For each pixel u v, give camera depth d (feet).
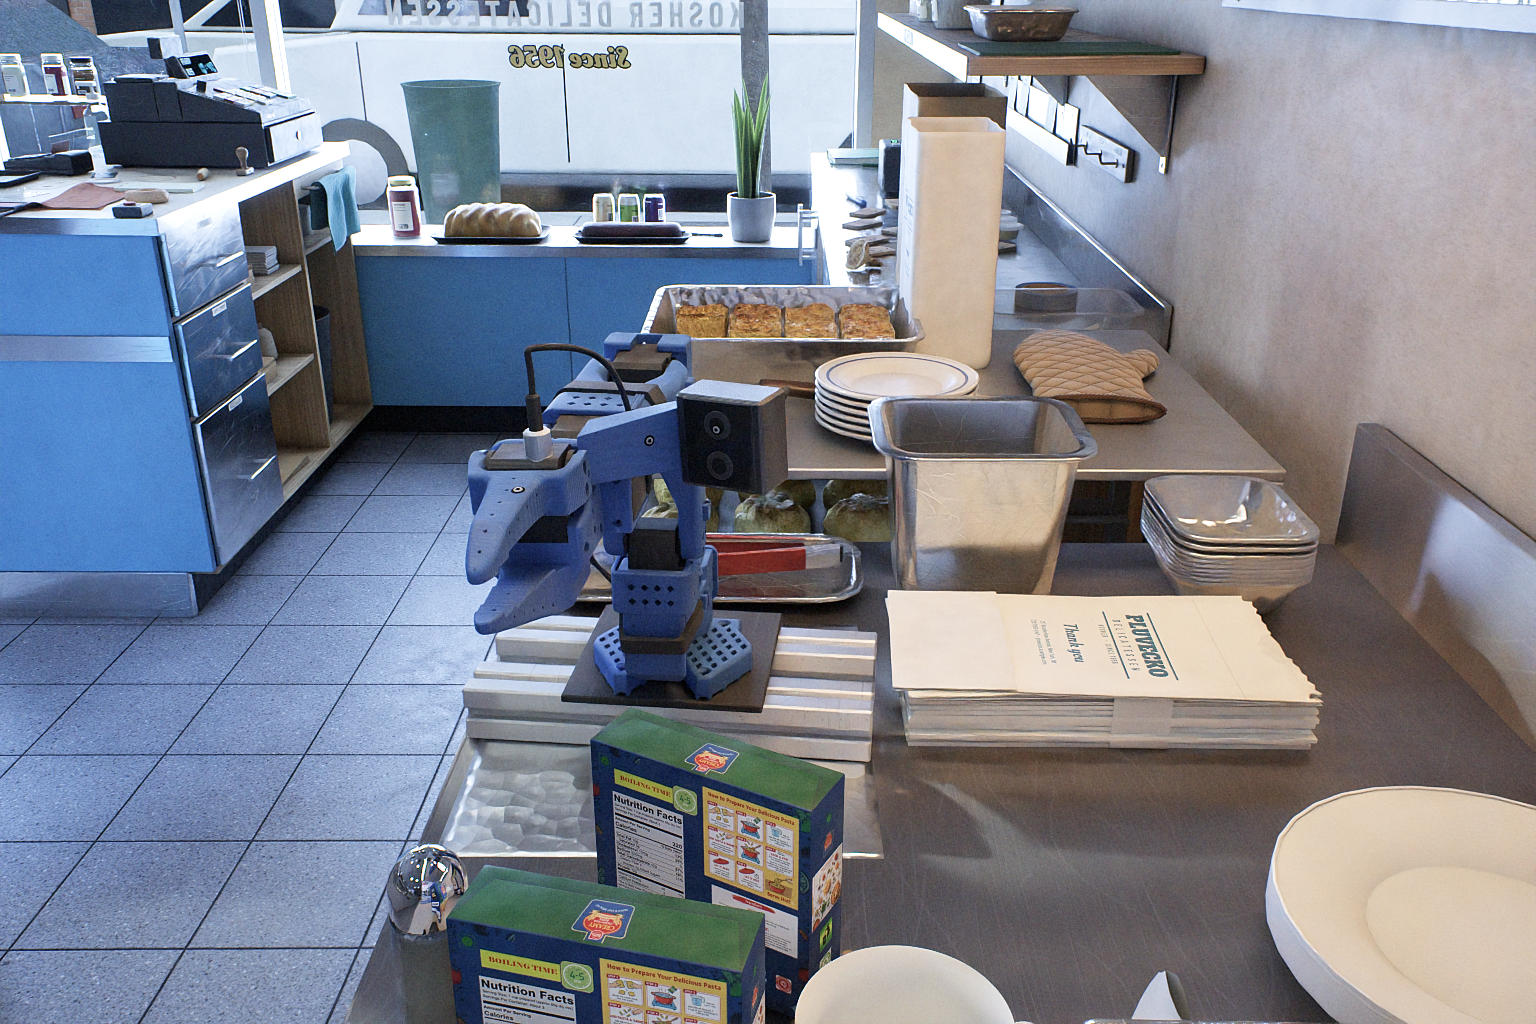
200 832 7.569
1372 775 2.874
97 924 6.860
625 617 2.720
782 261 13.188
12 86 12.778
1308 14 4.427
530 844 2.637
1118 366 4.750
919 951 2.105
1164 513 3.566
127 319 9.168
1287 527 3.584
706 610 3.007
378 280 13.305
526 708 2.946
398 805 7.799
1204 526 3.792
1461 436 3.415
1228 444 4.268
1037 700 2.918
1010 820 2.714
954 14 7.683
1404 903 2.361
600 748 2.210
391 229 13.390
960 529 3.410
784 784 2.093
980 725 2.956
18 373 9.327
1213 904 2.478
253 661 9.411
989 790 2.812
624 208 13.486
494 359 13.612
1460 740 3.006
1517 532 3.116
